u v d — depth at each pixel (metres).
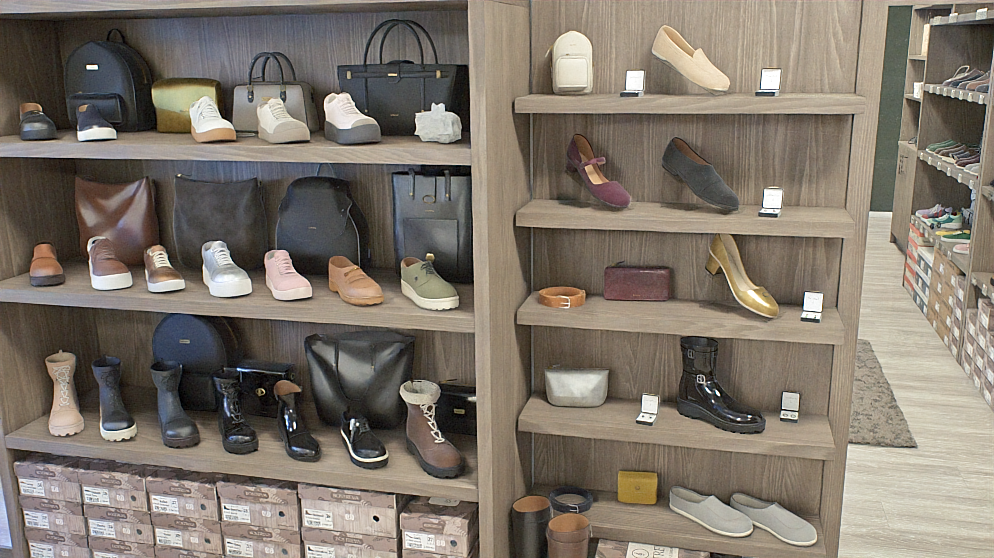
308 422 2.853
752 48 2.398
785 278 2.525
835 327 2.325
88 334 3.132
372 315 2.353
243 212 2.748
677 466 2.748
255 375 2.850
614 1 2.458
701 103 2.251
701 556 2.531
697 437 2.472
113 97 2.732
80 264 2.940
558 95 2.467
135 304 2.536
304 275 2.742
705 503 2.606
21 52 2.776
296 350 2.988
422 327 2.324
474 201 2.200
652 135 2.521
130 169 2.978
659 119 2.506
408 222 2.614
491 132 2.195
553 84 2.455
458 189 2.556
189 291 2.582
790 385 2.597
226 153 2.345
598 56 2.506
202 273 2.794
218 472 2.728
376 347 2.729
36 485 2.815
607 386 2.681
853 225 2.230
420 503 2.553
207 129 2.382
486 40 2.109
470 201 2.561
